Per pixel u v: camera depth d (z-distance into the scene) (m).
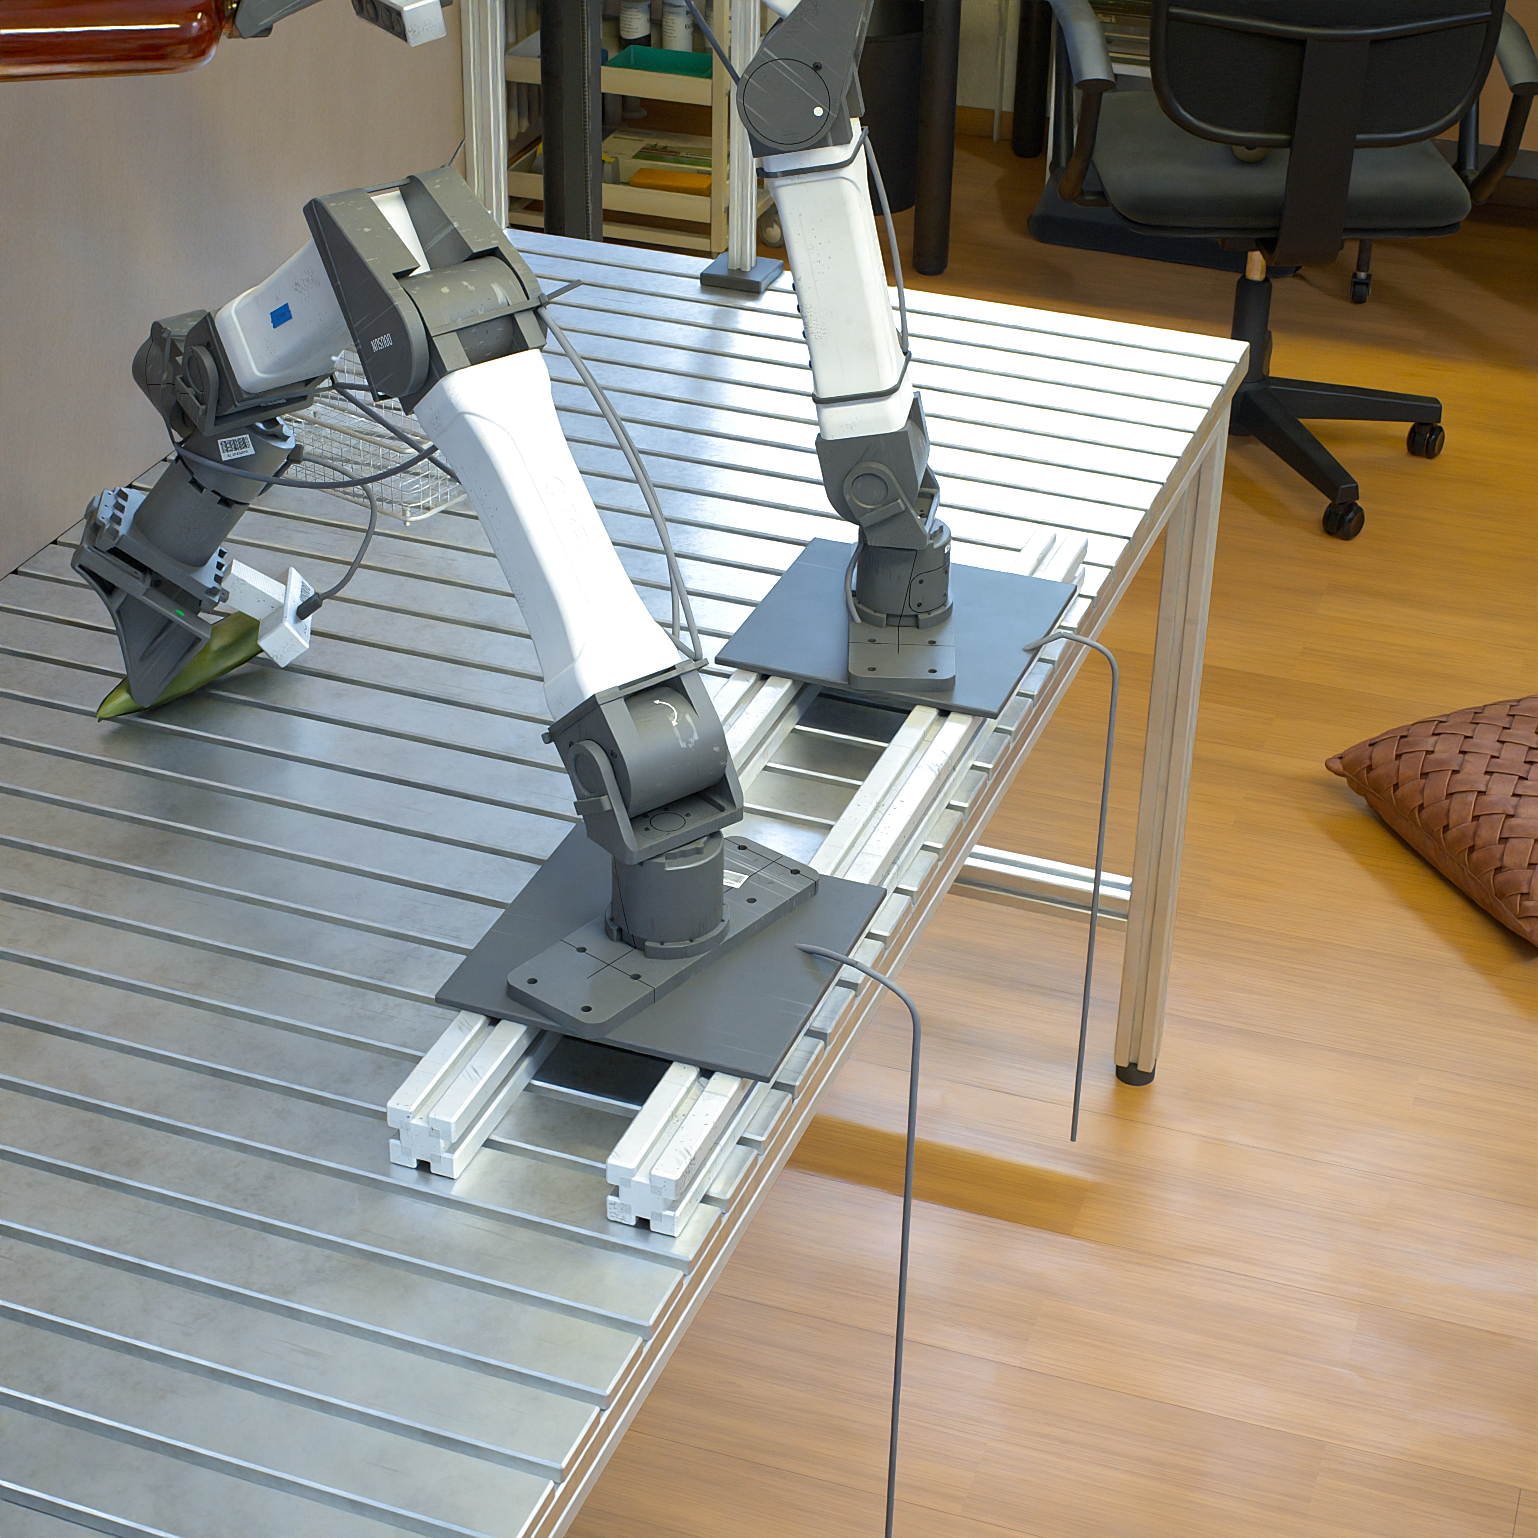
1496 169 3.843
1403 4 3.584
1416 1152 2.819
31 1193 1.498
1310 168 3.675
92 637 2.021
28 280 2.051
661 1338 1.443
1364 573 3.901
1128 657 3.683
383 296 1.563
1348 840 3.313
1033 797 3.382
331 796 1.844
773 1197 2.743
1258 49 3.613
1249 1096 2.893
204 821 1.815
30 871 1.762
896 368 1.859
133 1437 1.354
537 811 1.840
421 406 1.593
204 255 2.276
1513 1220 2.732
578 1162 1.533
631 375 2.437
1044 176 5.263
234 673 1.980
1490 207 5.172
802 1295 2.624
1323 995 3.046
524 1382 1.395
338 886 1.754
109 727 1.914
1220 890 3.218
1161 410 2.395
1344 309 4.729
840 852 1.723
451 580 2.109
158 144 2.179
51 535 2.147
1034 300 4.735
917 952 3.102
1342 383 4.462
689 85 4.541
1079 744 3.490
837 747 1.909
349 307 1.597
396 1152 1.519
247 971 1.675
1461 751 3.249
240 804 1.833
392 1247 1.467
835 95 1.742
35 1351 1.395
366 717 1.932
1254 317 4.066
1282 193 3.777
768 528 2.190
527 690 1.967
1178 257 4.879
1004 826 3.326
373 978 1.671
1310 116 3.633
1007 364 2.473
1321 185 3.689
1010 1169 2.786
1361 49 3.585
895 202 5.063
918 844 1.795
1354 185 3.792
